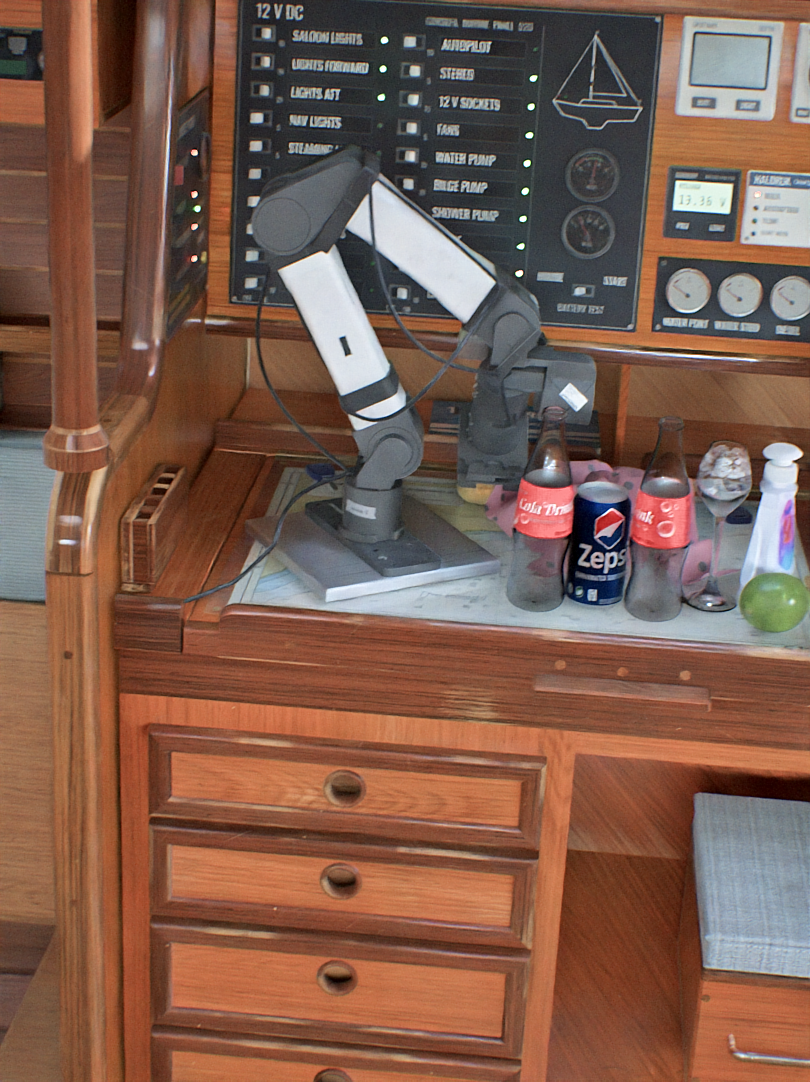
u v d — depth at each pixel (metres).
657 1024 2.462
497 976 2.012
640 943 2.504
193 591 1.962
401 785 1.934
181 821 1.982
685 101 2.123
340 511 2.110
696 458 2.324
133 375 1.949
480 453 2.050
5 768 2.284
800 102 2.113
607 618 1.948
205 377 2.285
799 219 2.153
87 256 1.654
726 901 2.107
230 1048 2.071
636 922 2.515
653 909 2.521
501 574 2.039
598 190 2.165
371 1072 2.075
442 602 1.965
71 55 1.583
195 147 2.099
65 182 1.622
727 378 2.523
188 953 2.037
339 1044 2.070
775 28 2.094
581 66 2.132
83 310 1.670
